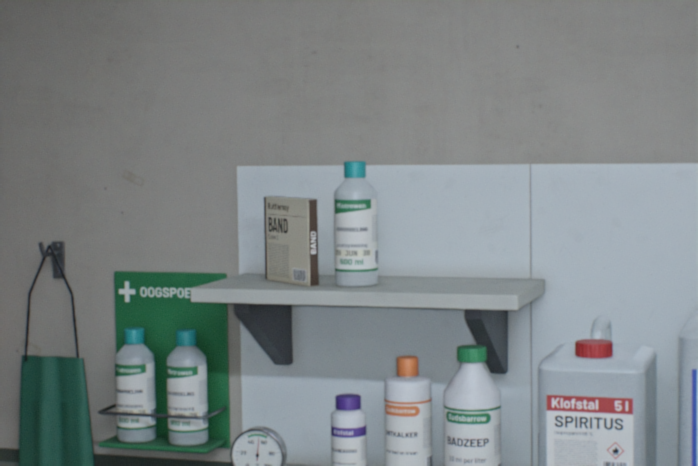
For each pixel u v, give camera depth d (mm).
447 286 2159
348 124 2327
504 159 2253
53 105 2489
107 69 2452
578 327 2235
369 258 2174
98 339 2498
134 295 2460
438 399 2314
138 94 2438
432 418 2319
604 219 2209
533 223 2244
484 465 2087
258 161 2380
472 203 2271
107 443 2404
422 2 2274
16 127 2515
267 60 2361
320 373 2373
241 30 2371
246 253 2397
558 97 2219
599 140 2205
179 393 2364
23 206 2523
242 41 2372
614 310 2216
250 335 2406
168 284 2438
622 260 2206
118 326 2474
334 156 2339
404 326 2322
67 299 2510
